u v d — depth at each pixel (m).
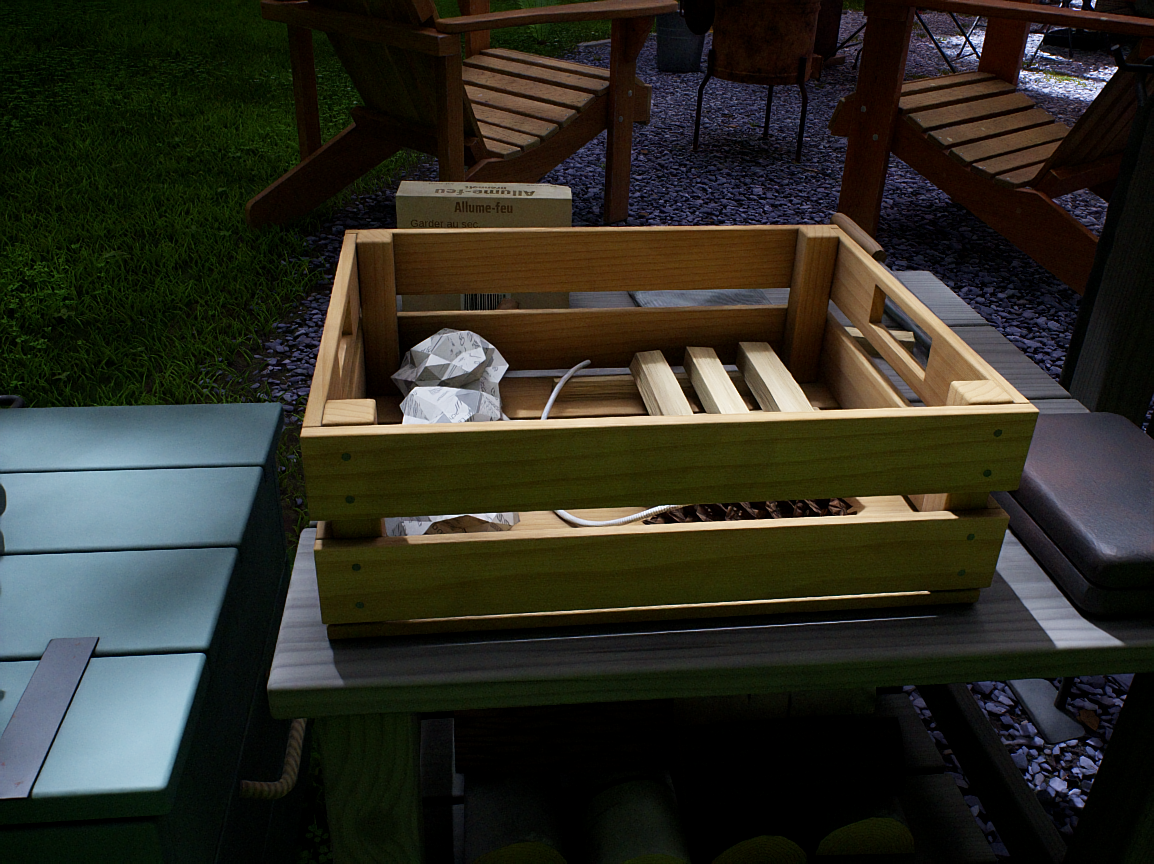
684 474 0.508
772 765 0.915
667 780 0.961
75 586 0.672
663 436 0.496
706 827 0.924
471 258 0.743
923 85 2.685
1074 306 2.385
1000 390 0.530
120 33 5.319
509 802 0.913
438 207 0.876
